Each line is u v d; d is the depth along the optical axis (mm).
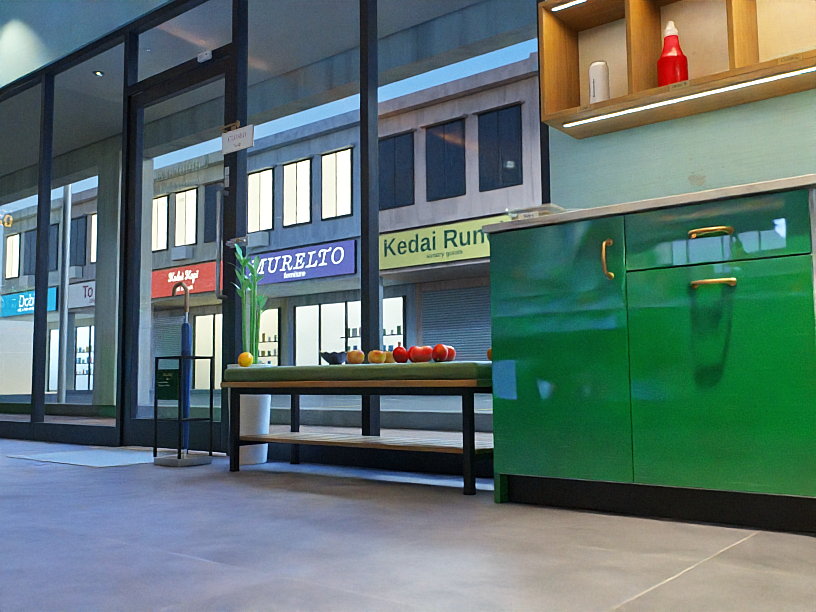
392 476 3157
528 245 2415
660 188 2718
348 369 2984
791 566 1596
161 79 4693
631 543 1833
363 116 3644
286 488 2834
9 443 5119
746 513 2035
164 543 1886
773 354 1958
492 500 2505
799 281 1932
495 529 2021
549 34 2763
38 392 5423
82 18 5288
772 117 2504
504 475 2470
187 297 3871
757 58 2512
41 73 5644
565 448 2294
